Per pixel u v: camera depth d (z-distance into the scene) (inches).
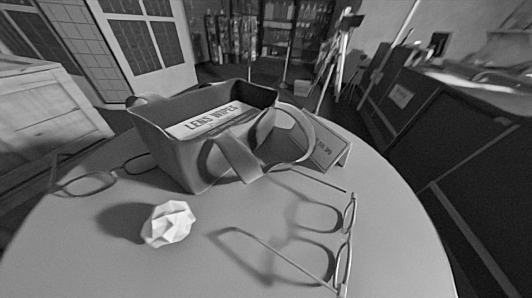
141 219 8.29
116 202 8.90
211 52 191.72
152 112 9.52
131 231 7.80
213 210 8.98
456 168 44.19
